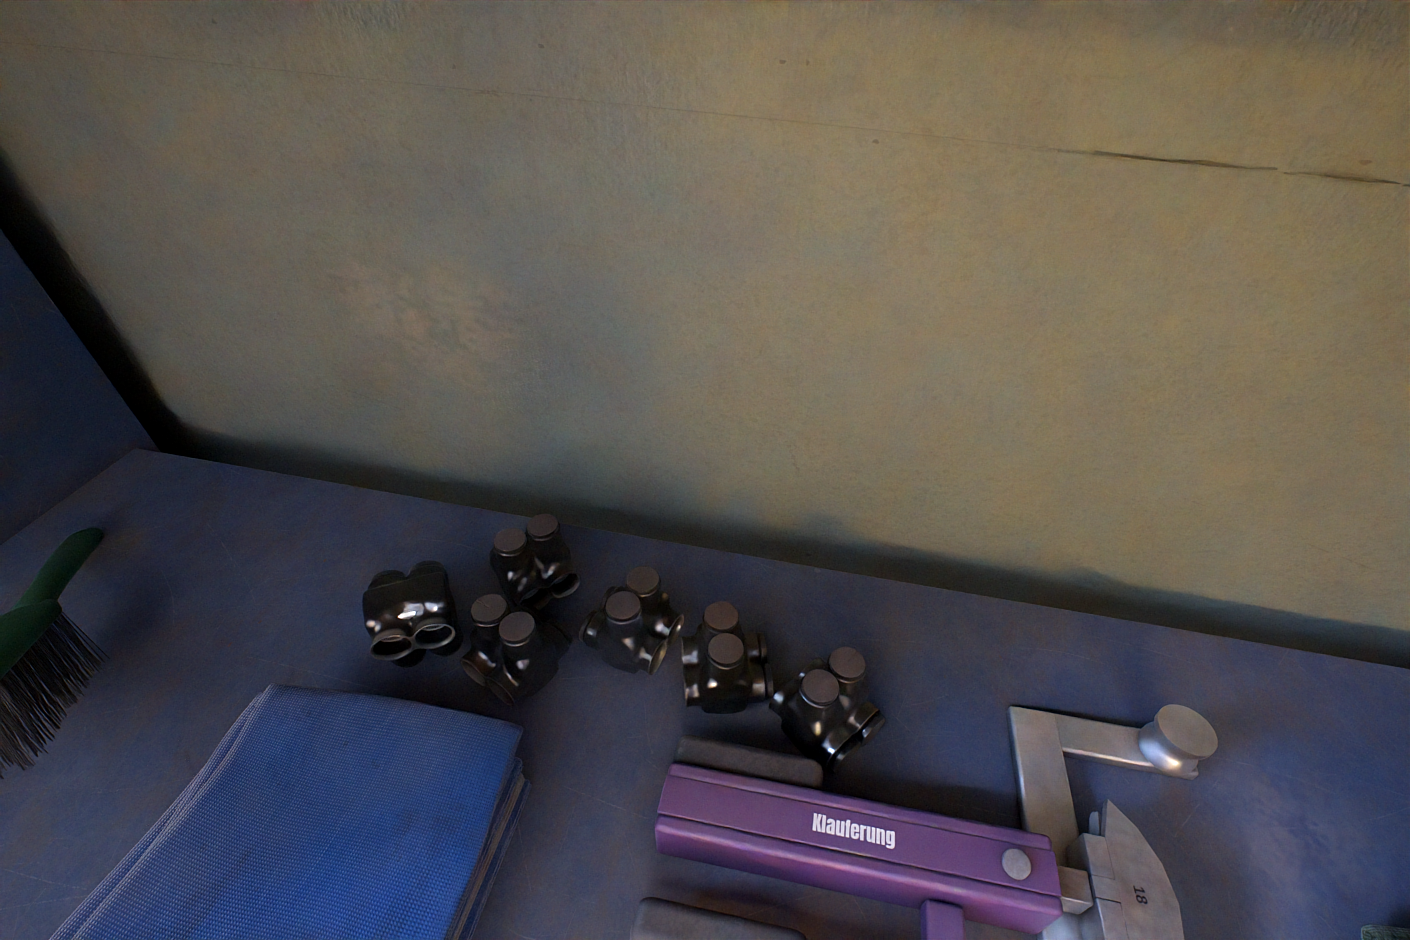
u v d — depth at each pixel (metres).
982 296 0.476
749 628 0.555
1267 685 0.535
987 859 0.383
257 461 0.769
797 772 0.425
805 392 0.560
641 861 0.418
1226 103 0.374
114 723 0.469
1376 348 0.448
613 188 0.474
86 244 0.600
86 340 0.686
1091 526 0.598
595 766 0.462
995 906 0.372
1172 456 0.534
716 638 0.465
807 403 0.568
